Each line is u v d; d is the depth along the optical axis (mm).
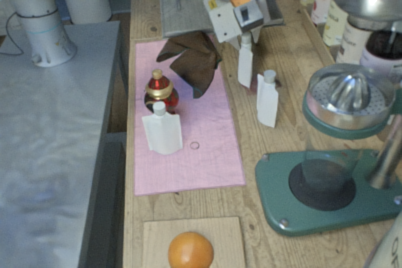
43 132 1120
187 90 939
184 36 1064
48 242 880
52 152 1064
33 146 1086
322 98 552
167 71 996
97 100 1192
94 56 1349
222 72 977
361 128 514
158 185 760
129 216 721
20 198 970
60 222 913
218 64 997
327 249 645
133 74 1004
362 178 699
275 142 809
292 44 1029
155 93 800
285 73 953
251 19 678
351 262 627
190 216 709
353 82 513
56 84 1264
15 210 947
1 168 1042
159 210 724
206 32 1099
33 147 1083
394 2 401
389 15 404
